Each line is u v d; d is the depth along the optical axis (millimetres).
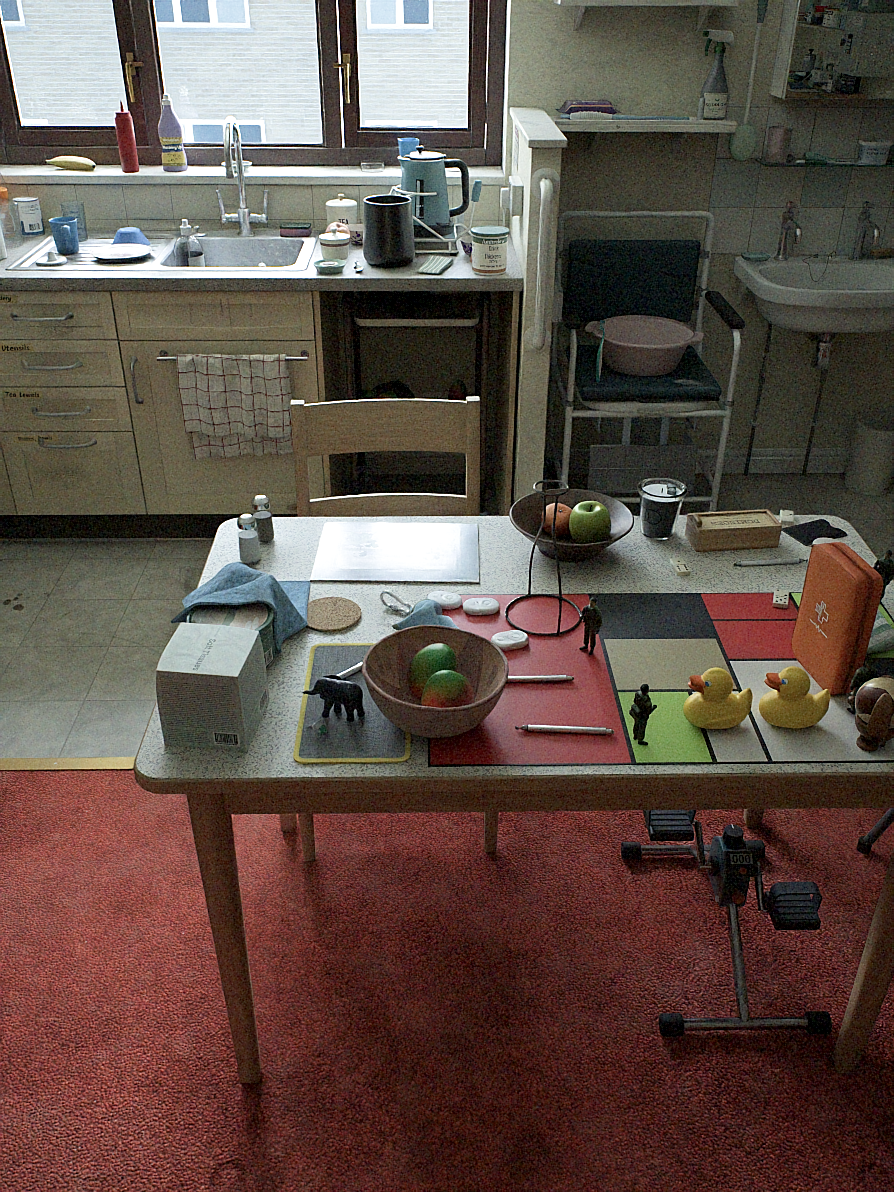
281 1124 1728
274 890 2160
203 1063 1822
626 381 3182
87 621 3021
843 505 3697
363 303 3291
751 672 1559
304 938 2055
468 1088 1785
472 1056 1837
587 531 1822
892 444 3643
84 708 2673
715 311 3300
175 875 2193
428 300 3238
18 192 3348
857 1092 1784
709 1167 1671
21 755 2515
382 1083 1792
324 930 2072
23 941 2044
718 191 3395
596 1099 1770
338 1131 1718
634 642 1625
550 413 3637
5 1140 1701
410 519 1977
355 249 3204
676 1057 1838
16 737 2573
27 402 3118
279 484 3279
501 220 3427
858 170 3371
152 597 3137
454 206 3400
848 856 2253
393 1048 1849
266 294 2957
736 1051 1849
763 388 3763
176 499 3290
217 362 3004
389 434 2219
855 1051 1776
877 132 3312
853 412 3820
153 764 1374
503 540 1908
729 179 3376
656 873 2207
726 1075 1809
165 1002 1927
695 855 2175
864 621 1435
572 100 3192
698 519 1867
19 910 2110
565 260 3508
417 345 3651
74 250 3146
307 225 3328
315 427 2185
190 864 2220
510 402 3144
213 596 1562
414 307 3257
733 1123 1735
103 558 3337
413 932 2069
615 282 3433
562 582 1781
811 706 1424
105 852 2248
